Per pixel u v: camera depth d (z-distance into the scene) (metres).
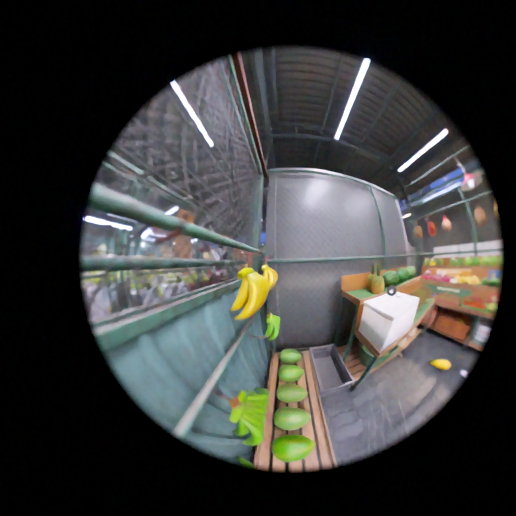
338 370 0.500
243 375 0.243
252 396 0.082
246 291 0.254
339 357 0.572
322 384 0.390
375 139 0.766
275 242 0.980
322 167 2.659
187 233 0.110
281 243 0.979
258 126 0.991
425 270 0.707
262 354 0.587
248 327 0.321
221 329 0.254
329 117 0.664
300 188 1.003
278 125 1.035
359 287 0.831
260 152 0.541
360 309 0.538
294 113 0.687
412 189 1.508
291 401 0.177
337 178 1.023
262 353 0.593
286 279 0.970
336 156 1.999
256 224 0.752
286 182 1.003
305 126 1.050
